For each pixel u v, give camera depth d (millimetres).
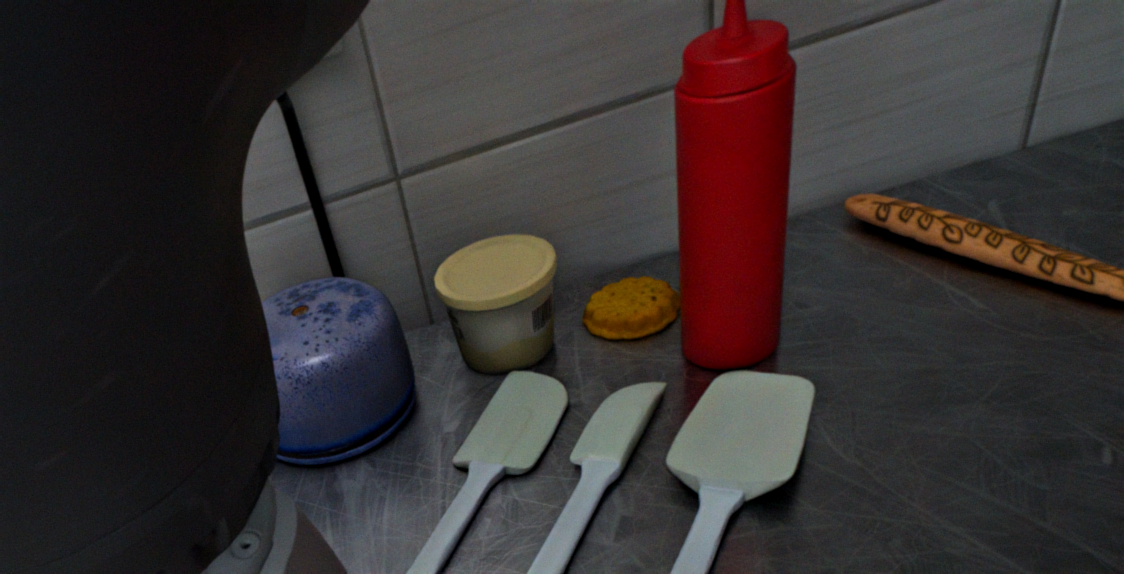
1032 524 407
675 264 621
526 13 546
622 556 466
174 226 135
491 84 573
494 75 569
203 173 135
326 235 624
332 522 551
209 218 145
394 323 561
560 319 619
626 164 610
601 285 631
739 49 425
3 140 105
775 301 507
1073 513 404
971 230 529
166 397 159
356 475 574
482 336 575
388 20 546
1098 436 427
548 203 627
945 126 601
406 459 570
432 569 489
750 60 419
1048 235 528
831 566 424
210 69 124
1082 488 411
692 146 455
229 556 231
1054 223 534
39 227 116
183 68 118
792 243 597
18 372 132
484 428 555
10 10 98
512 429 543
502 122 589
